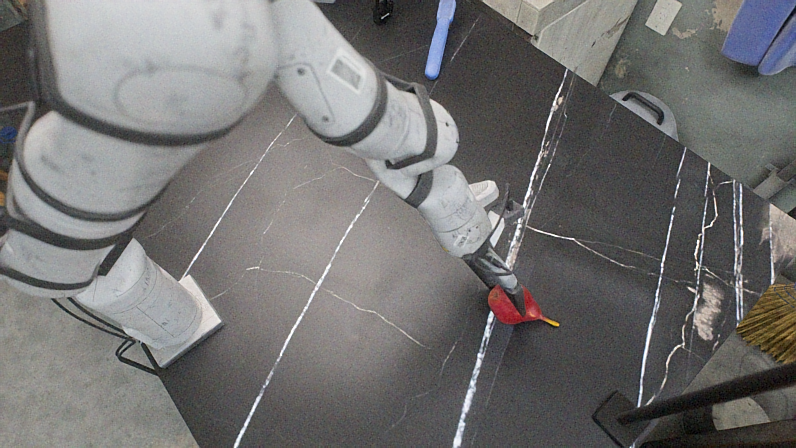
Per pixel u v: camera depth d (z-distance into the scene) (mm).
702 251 821
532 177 906
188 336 737
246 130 977
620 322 761
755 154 1513
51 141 252
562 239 838
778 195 1533
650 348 739
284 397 711
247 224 864
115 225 341
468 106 1000
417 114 426
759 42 1213
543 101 1004
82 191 281
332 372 728
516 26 1283
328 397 710
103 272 517
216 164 934
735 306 771
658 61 1589
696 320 760
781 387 384
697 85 1531
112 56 172
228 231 857
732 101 1472
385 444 677
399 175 493
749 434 962
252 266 821
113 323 1645
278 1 270
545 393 708
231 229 859
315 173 919
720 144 1588
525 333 754
